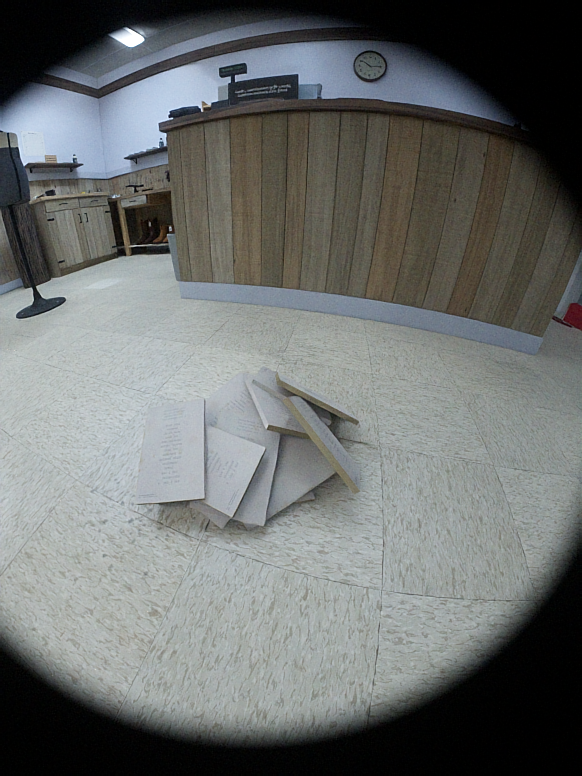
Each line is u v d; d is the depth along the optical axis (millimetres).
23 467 461
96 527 376
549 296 738
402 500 418
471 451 494
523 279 761
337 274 1069
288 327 1045
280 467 449
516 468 435
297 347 903
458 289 907
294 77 640
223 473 399
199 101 2088
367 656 224
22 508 381
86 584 295
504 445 495
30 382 736
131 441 547
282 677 213
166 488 385
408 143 671
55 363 837
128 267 2381
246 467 399
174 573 327
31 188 1998
